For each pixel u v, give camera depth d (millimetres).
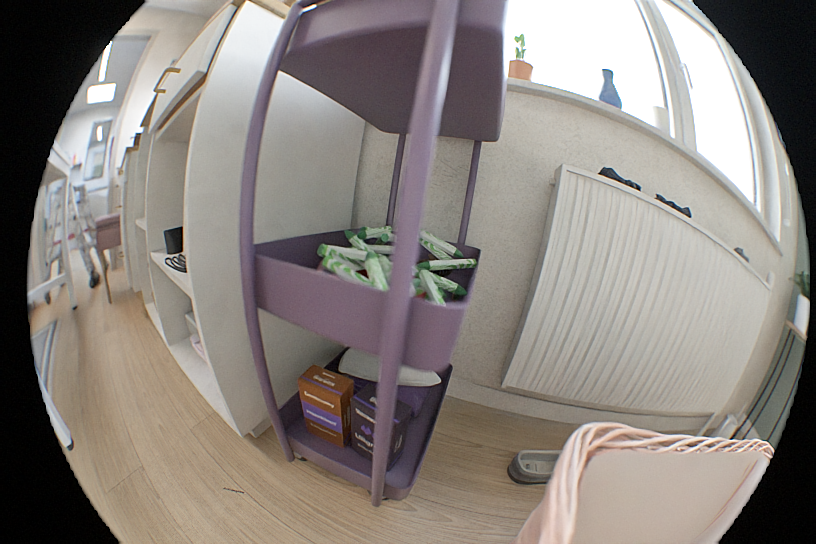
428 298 349
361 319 202
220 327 293
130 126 542
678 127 325
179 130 272
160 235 385
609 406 528
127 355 376
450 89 243
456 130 408
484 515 328
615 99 334
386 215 605
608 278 386
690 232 280
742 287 205
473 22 109
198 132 173
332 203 504
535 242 507
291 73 198
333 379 370
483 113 300
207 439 333
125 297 628
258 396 389
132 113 491
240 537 170
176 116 203
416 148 132
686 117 280
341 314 207
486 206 522
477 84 217
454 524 309
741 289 208
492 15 102
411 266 159
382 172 577
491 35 120
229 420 351
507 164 480
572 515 88
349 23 128
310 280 206
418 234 154
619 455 141
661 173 338
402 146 506
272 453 382
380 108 339
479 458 476
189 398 406
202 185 212
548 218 435
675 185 327
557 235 398
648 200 308
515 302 557
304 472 367
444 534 287
